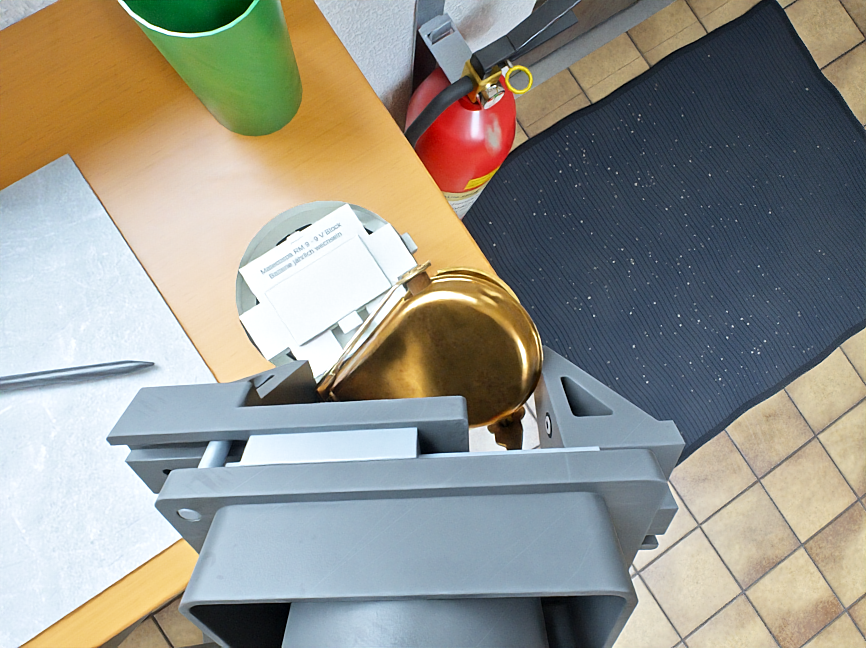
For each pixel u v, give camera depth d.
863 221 1.220
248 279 0.246
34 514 0.265
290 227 0.265
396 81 0.614
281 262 0.247
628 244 1.165
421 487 0.087
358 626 0.076
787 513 1.154
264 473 0.093
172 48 0.208
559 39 1.131
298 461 0.098
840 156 1.228
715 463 1.149
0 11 0.279
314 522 0.088
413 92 0.655
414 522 0.086
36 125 0.282
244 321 0.244
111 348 0.274
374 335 0.158
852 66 1.257
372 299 0.248
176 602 1.031
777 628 1.132
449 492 0.088
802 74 1.237
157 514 0.270
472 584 0.076
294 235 0.249
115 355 0.274
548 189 1.159
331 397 0.166
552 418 0.134
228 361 0.281
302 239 0.249
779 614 1.135
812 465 1.168
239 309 0.252
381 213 0.295
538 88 1.182
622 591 0.074
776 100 1.226
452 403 0.104
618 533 0.099
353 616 0.078
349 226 0.252
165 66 0.291
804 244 1.202
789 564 1.145
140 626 1.022
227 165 0.290
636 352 1.147
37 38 0.286
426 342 0.146
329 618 0.080
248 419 0.105
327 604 0.082
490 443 1.110
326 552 0.083
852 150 1.232
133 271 0.278
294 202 0.291
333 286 0.246
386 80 0.597
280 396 0.133
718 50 1.223
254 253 0.263
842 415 1.186
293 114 0.293
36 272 0.274
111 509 0.268
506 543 0.081
